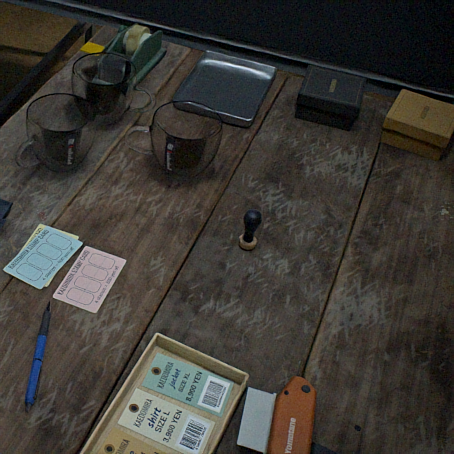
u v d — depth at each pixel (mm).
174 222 948
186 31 1466
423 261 910
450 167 1053
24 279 863
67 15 1571
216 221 952
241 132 1100
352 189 1009
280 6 1349
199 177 1017
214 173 1025
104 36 1302
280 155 1061
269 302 852
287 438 695
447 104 1092
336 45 1349
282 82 1209
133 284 866
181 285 867
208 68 1225
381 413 746
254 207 974
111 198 979
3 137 1071
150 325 822
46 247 903
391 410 749
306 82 1125
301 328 825
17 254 896
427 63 1300
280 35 1382
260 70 1220
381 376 780
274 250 916
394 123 1061
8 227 931
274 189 1003
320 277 884
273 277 881
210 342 806
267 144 1079
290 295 861
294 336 816
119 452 699
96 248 908
